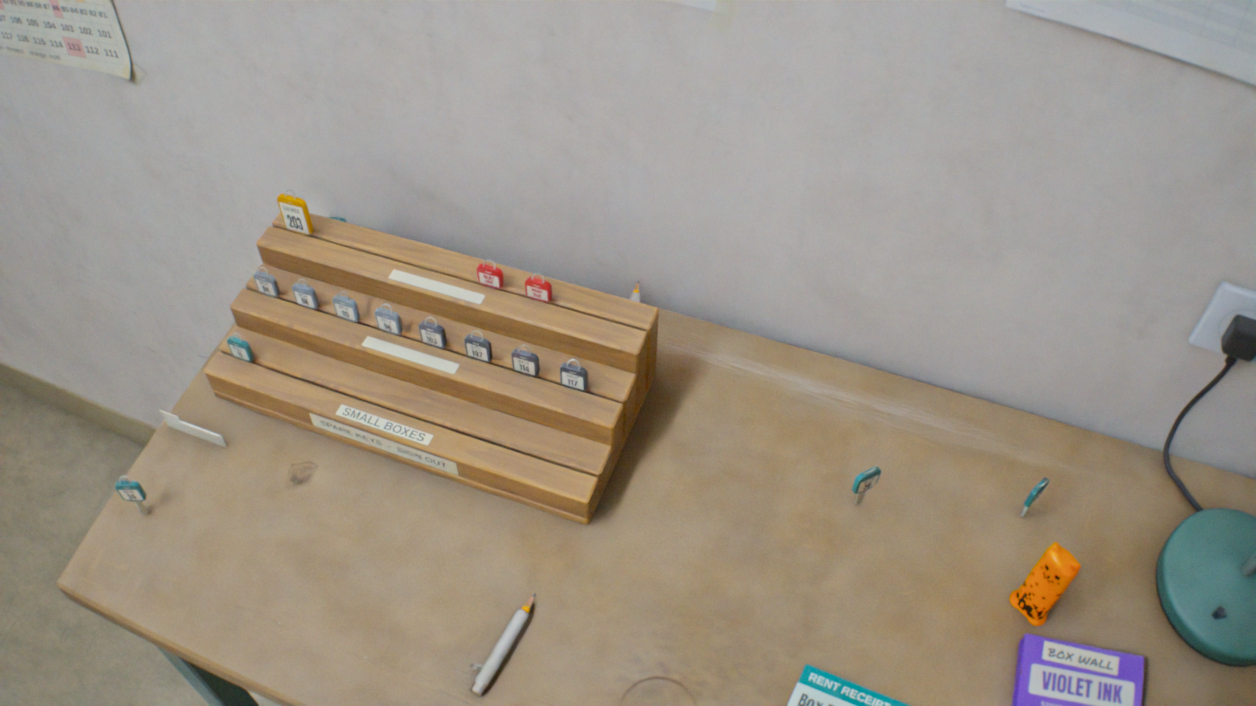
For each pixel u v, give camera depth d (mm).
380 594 927
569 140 1036
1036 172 867
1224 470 1014
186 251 1450
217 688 1152
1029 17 761
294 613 912
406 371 1010
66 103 1284
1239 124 751
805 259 1046
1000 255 951
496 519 979
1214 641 866
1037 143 845
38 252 1635
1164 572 917
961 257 971
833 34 841
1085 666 864
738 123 948
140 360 1788
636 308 1004
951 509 988
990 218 924
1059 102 807
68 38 1175
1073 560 839
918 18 800
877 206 962
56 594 1858
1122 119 795
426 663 886
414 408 1002
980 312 1014
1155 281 902
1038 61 787
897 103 869
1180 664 877
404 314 1036
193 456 1015
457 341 1016
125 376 1869
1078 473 1013
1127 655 869
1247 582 885
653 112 973
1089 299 948
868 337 1098
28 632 1801
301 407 1004
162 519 968
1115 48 750
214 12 1063
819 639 905
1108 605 919
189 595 918
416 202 1190
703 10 868
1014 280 967
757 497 997
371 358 1015
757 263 1075
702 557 956
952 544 964
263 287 1041
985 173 889
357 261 1040
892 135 896
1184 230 848
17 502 1984
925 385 1082
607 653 896
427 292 1016
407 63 1030
